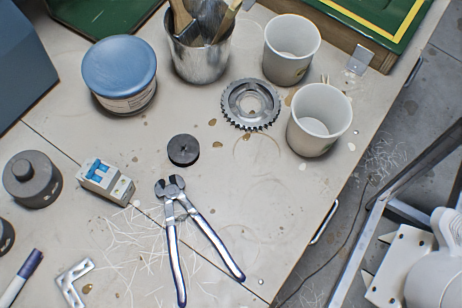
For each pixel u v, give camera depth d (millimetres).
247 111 734
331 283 1444
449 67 1869
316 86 653
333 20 754
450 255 380
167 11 665
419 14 760
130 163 683
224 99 723
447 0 881
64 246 621
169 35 645
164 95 739
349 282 1312
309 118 730
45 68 681
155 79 708
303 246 641
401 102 1772
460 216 382
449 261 368
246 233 645
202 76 721
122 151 691
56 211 643
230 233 644
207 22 736
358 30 733
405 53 809
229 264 614
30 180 604
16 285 578
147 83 653
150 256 623
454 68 1869
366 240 1372
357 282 1450
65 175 668
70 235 629
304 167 695
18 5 812
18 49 604
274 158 700
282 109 740
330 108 687
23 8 809
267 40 685
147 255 623
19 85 651
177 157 672
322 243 1502
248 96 747
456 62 1885
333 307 1278
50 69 693
